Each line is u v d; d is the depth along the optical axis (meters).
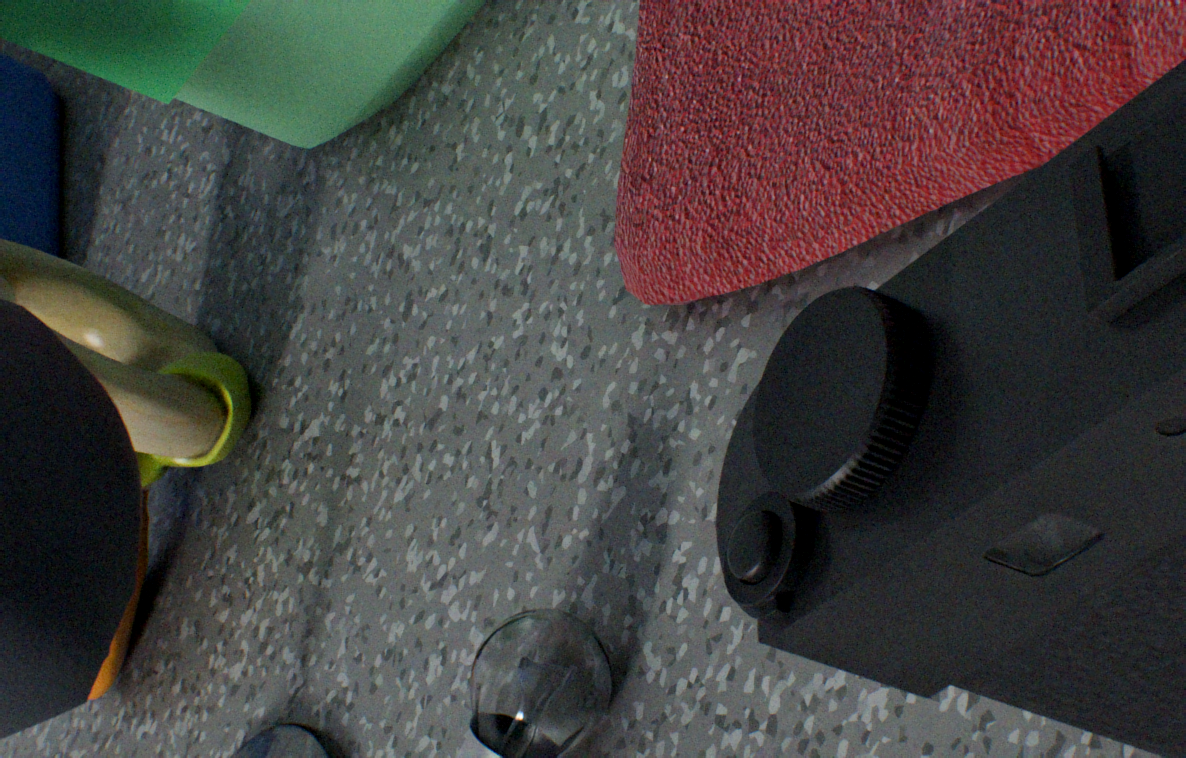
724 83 0.514
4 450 0.148
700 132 0.514
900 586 0.327
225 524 0.649
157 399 0.622
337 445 0.618
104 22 0.606
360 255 0.636
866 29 0.485
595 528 0.528
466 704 0.545
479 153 0.606
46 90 0.803
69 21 0.605
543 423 0.553
